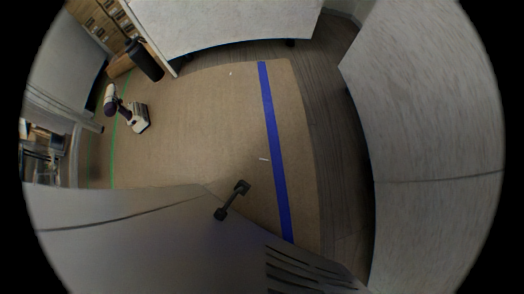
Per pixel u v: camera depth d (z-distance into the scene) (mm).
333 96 505
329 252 375
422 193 144
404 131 199
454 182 65
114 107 273
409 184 186
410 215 167
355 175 437
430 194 122
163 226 109
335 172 440
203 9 258
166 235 101
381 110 263
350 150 457
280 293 113
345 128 475
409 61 134
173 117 482
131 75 554
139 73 551
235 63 531
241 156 451
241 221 272
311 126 475
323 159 450
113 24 267
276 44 568
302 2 270
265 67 530
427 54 84
